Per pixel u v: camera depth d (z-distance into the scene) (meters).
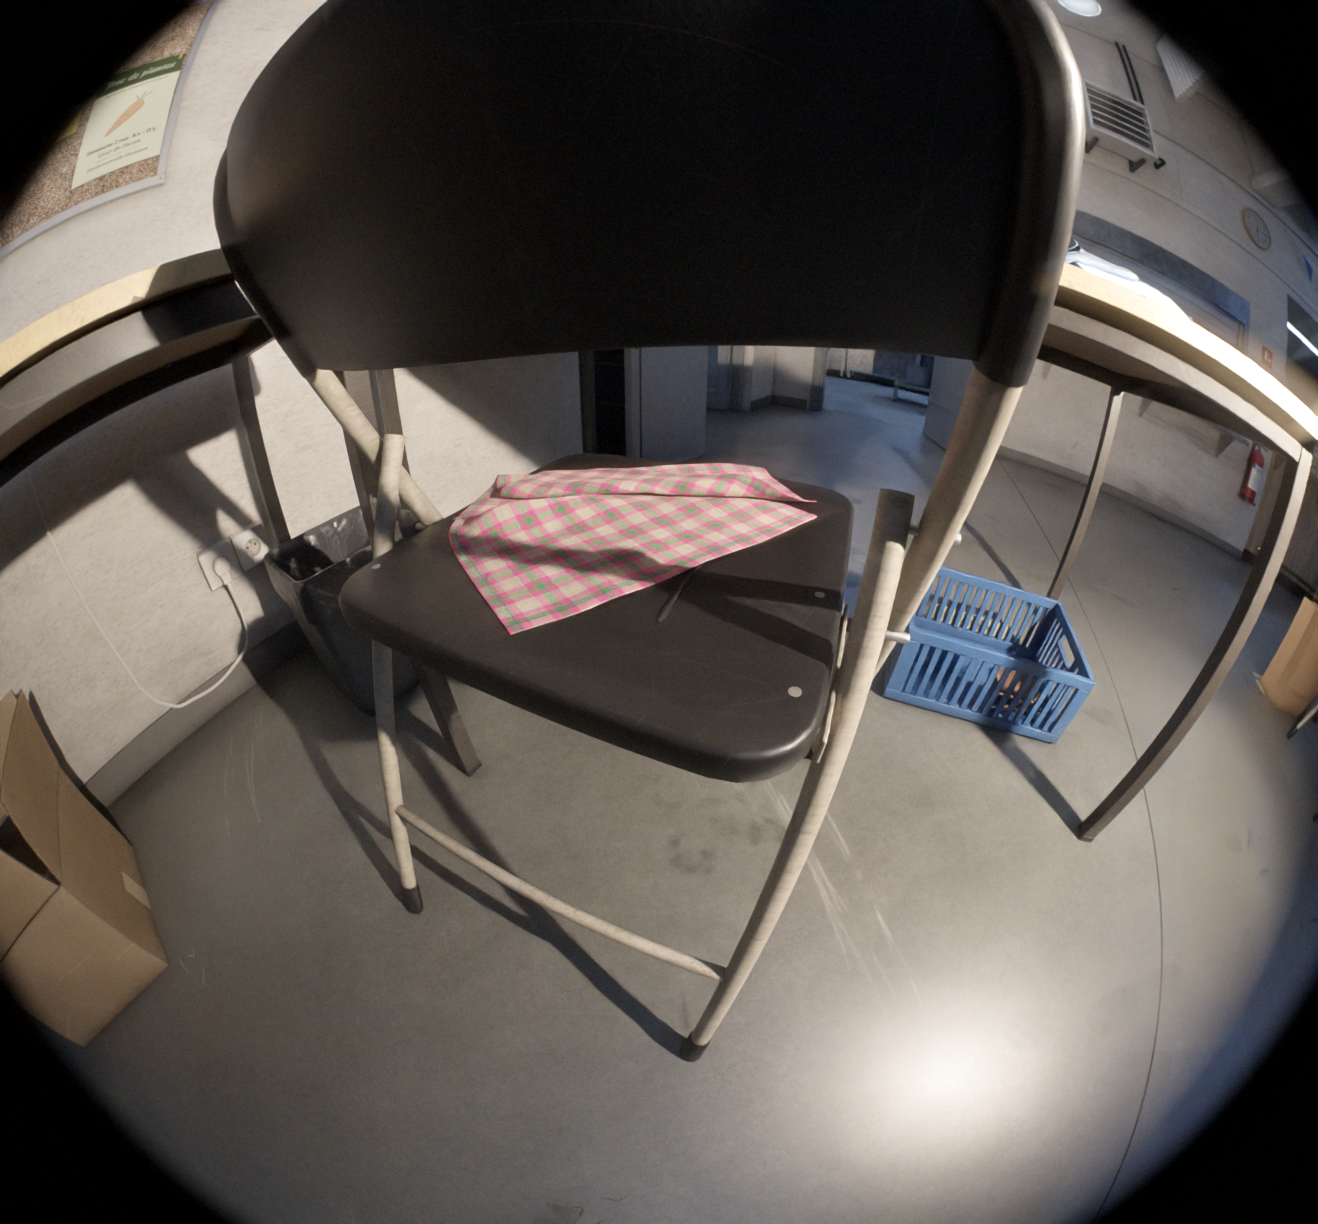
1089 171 1.194
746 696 0.228
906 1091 0.264
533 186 0.105
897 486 1.891
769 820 0.619
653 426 1.788
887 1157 0.192
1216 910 0.247
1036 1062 0.231
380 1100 0.237
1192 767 0.528
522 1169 0.203
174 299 0.161
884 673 0.880
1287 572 1.305
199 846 0.445
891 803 0.626
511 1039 0.348
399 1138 0.199
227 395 0.581
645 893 0.527
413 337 0.179
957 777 0.652
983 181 0.072
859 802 0.634
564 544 0.365
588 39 0.057
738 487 0.432
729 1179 0.203
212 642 0.682
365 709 0.738
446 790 0.643
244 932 0.362
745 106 0.073
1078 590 1.173
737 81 0.067
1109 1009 0.239
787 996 0.400
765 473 0.508
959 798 0.616
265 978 0.318
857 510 1.613
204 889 0.388
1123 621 1.018
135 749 0.498
